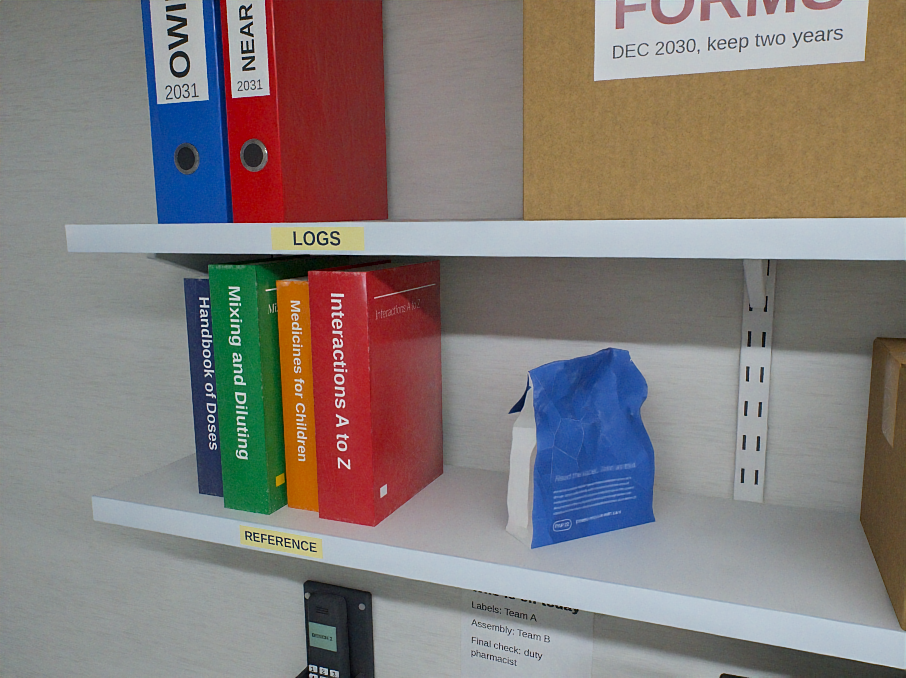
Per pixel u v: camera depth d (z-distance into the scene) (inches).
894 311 26.42
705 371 29.12
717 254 19.99
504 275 31.55
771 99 19.22
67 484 43.28
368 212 30.67
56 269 40.99
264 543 27.22
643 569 23.47
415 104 31.84
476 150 31.16
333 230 24.17
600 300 30.21
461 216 31.85
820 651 20.59
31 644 46.69
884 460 22.92
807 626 20.62
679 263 28.86
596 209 21.21
